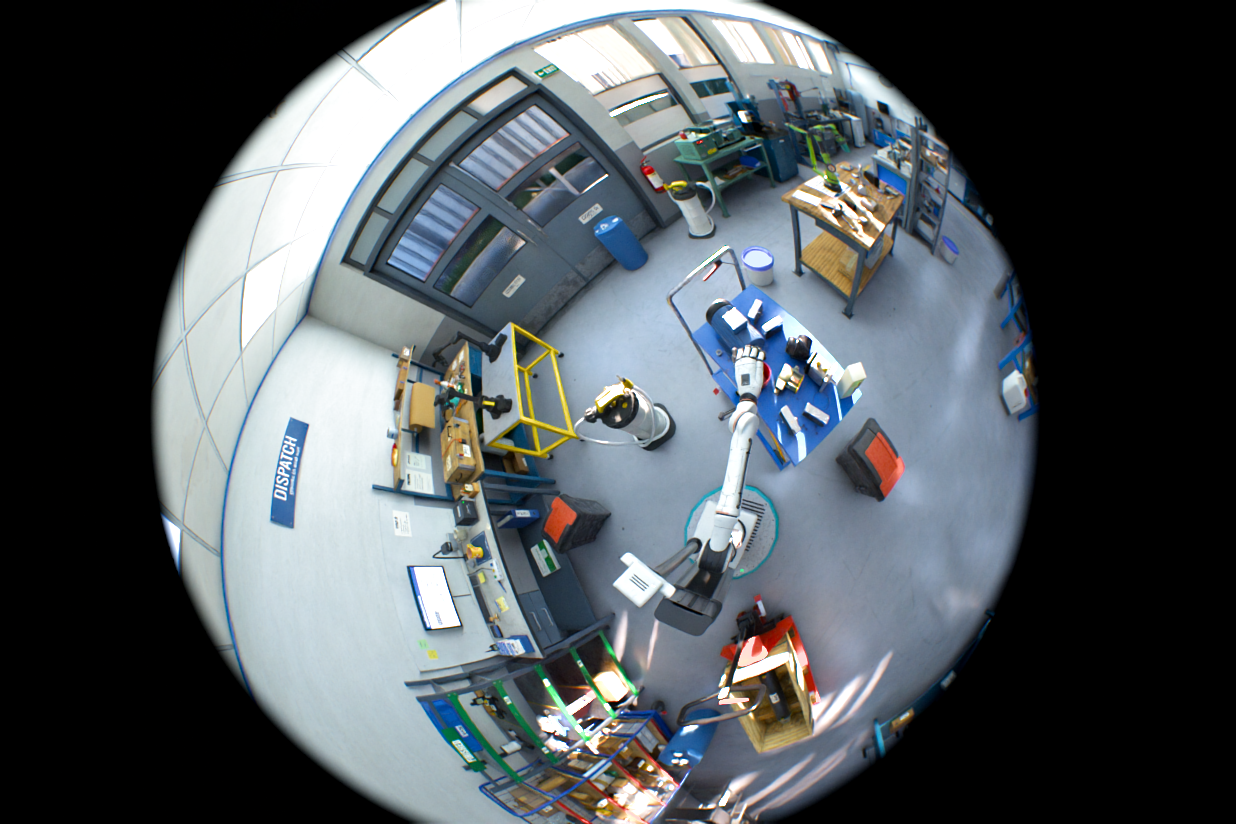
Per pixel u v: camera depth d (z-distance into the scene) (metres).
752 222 1.848
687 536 1.439
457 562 1.616
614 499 2.105
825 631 0.688
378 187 0.854
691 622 0.577
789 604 1.011
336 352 1.550
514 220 2.021
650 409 1.751
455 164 1.187
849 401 0.685
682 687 1.124
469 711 0.604
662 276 2.403
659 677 1.283
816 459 1.244
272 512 0.419
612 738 0.673
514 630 1.203
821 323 1.347
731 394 1.559
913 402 0.681
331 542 0.812
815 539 1.083
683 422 1.933
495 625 1.290
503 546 2.134
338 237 0.940
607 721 0.821
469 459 1.861
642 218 2.487
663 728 0.776
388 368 2.176
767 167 1.401
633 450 2.126
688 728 0.654
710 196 2.234
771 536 1.124
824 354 0.793
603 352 2.594
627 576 0.570
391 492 1.534
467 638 1.154
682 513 1.745
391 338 2.221
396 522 1.395
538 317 3.184
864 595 0.597
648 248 2.632
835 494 1.081
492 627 1.320
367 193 0.820
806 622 0.846
